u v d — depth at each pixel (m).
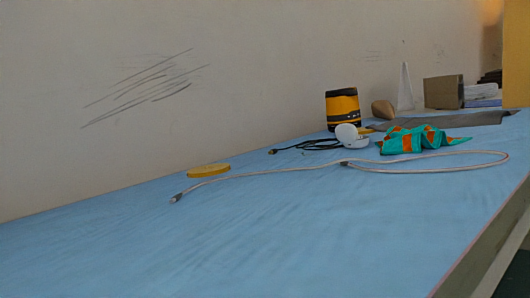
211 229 0.448
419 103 1.844
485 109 1.190
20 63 0.714
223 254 0.368
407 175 0.552
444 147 0.709
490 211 0.371
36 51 0.732
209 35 1.027
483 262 0.349
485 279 0.415
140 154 0.899
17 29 0.708
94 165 0.823
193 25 0.988
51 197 0.765
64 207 0.706
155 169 0.930
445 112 1.280
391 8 1.773
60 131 0.770
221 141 1.075
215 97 1.052
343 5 1.484
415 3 1.960
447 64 2.339
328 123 1.210
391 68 1.804
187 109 0.988
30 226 0.601
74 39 0.781
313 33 1.356
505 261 0.483
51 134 0.759
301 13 1.302
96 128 0.822
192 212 0.535
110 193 0.772
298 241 0.371
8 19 0.697
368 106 1.665
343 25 1.491
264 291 0.286
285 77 1.259
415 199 0.441
